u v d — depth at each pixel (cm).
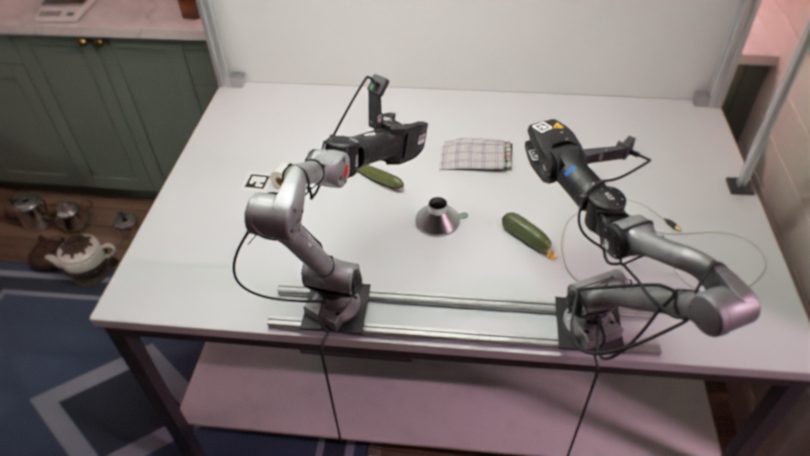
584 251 150.5
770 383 131.5
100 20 219.0
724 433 201.0
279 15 188.4
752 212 158.4
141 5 226.2
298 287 142.6
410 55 193.3
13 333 235.1
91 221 277.3
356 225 158.5
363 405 186.0
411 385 190.3
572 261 148.4
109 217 278.8
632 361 129.3
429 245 153.1
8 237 271.5
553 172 122.4
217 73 200.6
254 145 182.5
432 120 188.9
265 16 189.1
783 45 190.4
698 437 176.2
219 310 140.7
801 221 173.0
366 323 134.8
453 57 192.3
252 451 200.6
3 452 201.8
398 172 172.5
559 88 195.9
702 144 178.0
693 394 185.6
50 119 252.7
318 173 107.6
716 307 88.0
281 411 185.2
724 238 152.4
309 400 187.5
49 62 233.7
